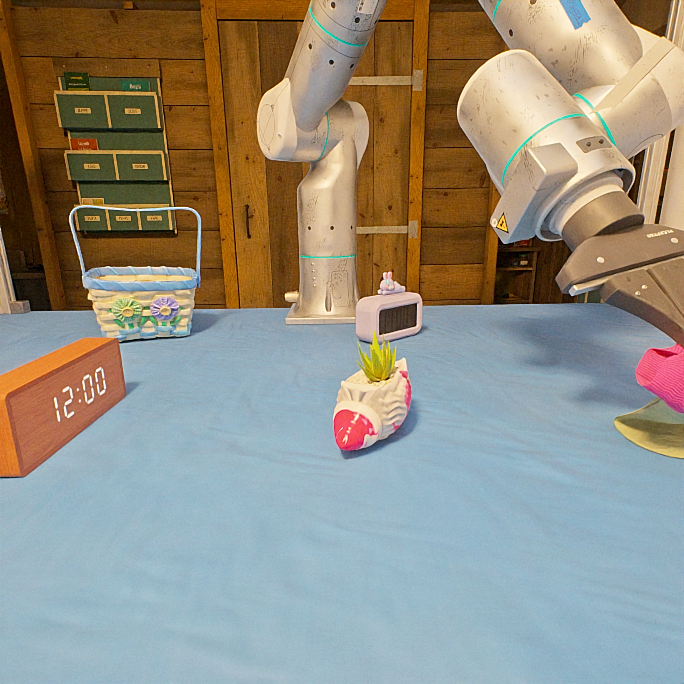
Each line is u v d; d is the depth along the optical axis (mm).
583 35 520
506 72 486
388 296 806
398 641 241
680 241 428
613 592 272
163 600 269
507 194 466
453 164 2438
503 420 497
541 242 4374
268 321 990
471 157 2432
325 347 785
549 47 540
